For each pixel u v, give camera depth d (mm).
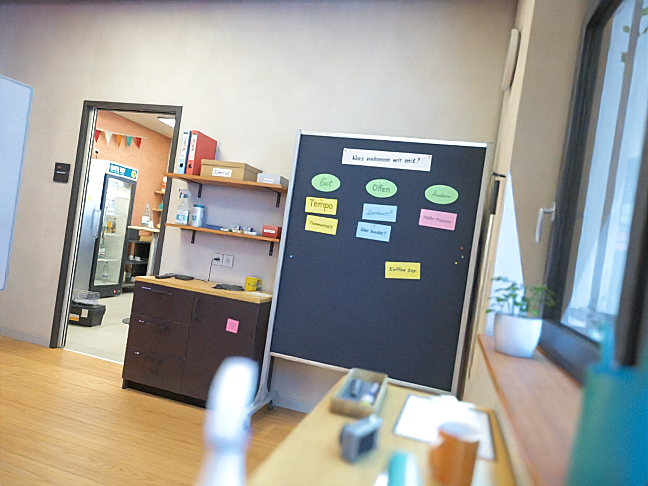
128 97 3658
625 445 524
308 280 2838
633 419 523
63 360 3522
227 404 381
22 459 2094
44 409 2635
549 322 1571
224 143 3401
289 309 2868
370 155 2751
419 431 1037
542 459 675
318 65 3212
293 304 2861
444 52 2970
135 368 3062
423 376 2617
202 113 3462
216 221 3398
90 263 5930
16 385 2920
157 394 3078
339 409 1073
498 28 2881
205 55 3471
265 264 3275
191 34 3512
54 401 2761
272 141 3292
